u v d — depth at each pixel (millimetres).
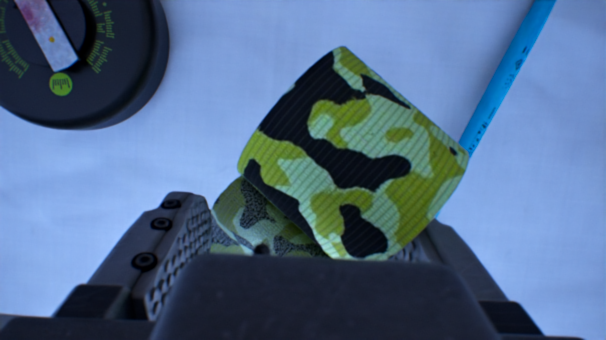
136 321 51
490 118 180
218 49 190
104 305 59
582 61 192
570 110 195
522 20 190
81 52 164
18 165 197
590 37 191
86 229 201
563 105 195
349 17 189
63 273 204
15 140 195
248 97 193
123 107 172
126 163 197
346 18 189
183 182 199
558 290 208
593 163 199
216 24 189
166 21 182
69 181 198
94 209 200
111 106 169
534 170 199
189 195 101
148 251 74
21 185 198
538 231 203
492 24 190
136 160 197
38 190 199
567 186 200
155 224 82
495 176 199
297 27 189
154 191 199
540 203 201
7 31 160
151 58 169
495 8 189
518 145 197
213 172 198
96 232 202
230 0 187
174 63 191
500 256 205
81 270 204
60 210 200
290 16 189
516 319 62
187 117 194
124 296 62
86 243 202
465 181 200
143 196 199
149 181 198
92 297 61
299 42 190
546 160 199
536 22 178
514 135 197
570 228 203
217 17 188
